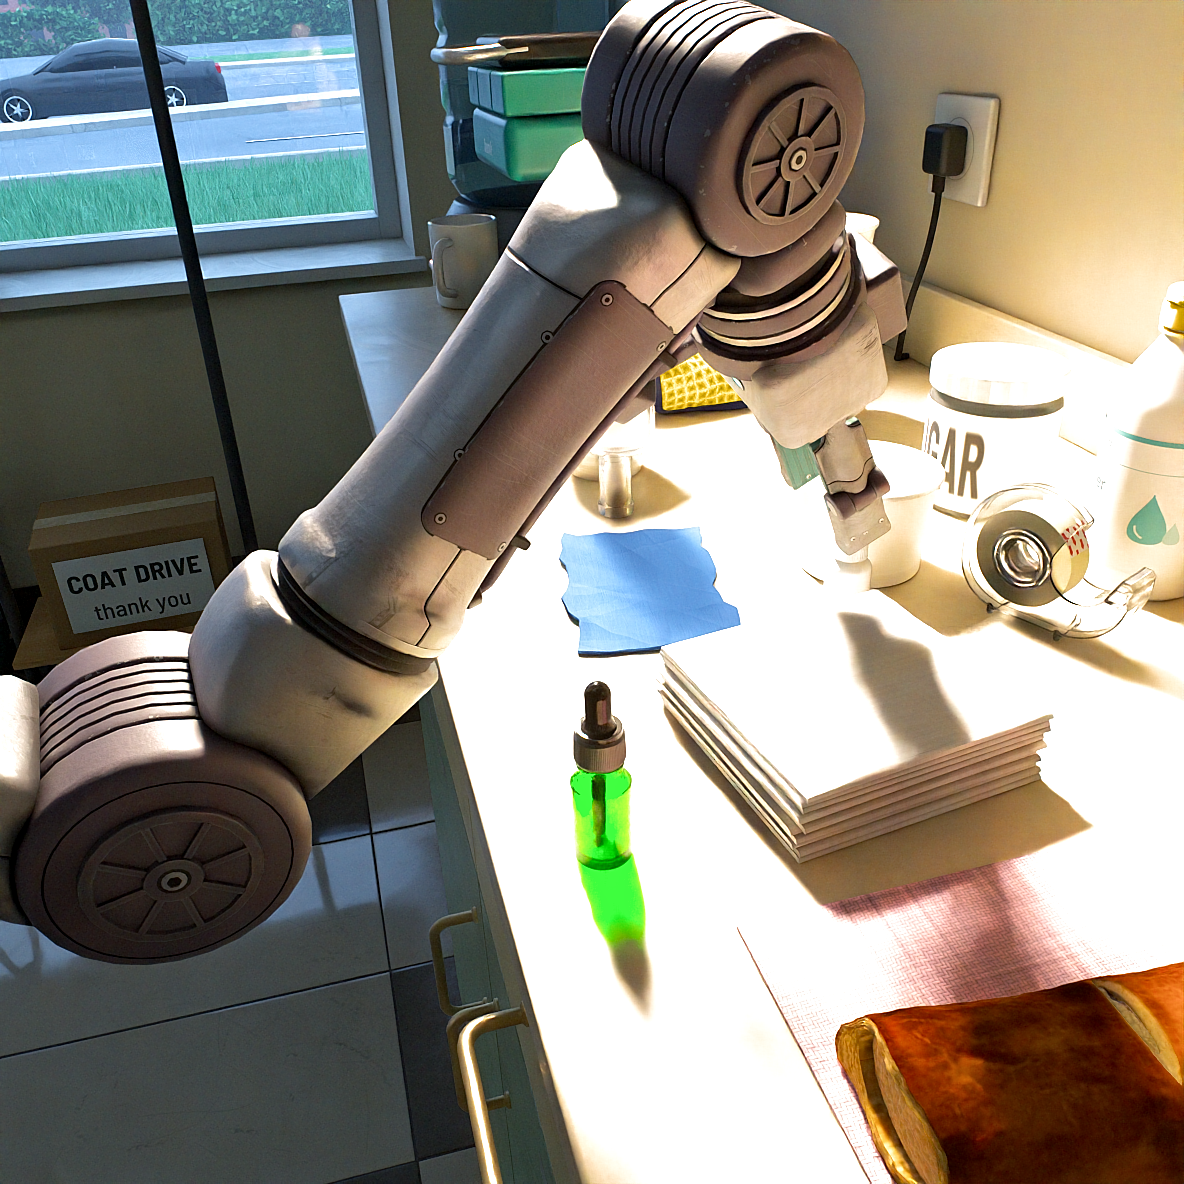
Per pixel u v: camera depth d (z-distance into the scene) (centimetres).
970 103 87.3
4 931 161.5
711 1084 34.0
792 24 31.0
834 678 47.8
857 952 38.2
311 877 169.8
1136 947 37.9
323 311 227.9
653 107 32.1
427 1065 138.6
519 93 87.5
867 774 41.8
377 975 152.0
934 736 43.8
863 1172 31.2
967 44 87.9
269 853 37.4
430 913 162.2
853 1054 33.0
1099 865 41.5
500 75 87.1
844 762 42.5
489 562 37.8
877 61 101.5
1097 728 49.6
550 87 87.9
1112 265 76.2
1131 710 50.8
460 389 34.2
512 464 35.3
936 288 96.6
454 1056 69.7
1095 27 73.9
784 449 51.7
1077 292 80.2
